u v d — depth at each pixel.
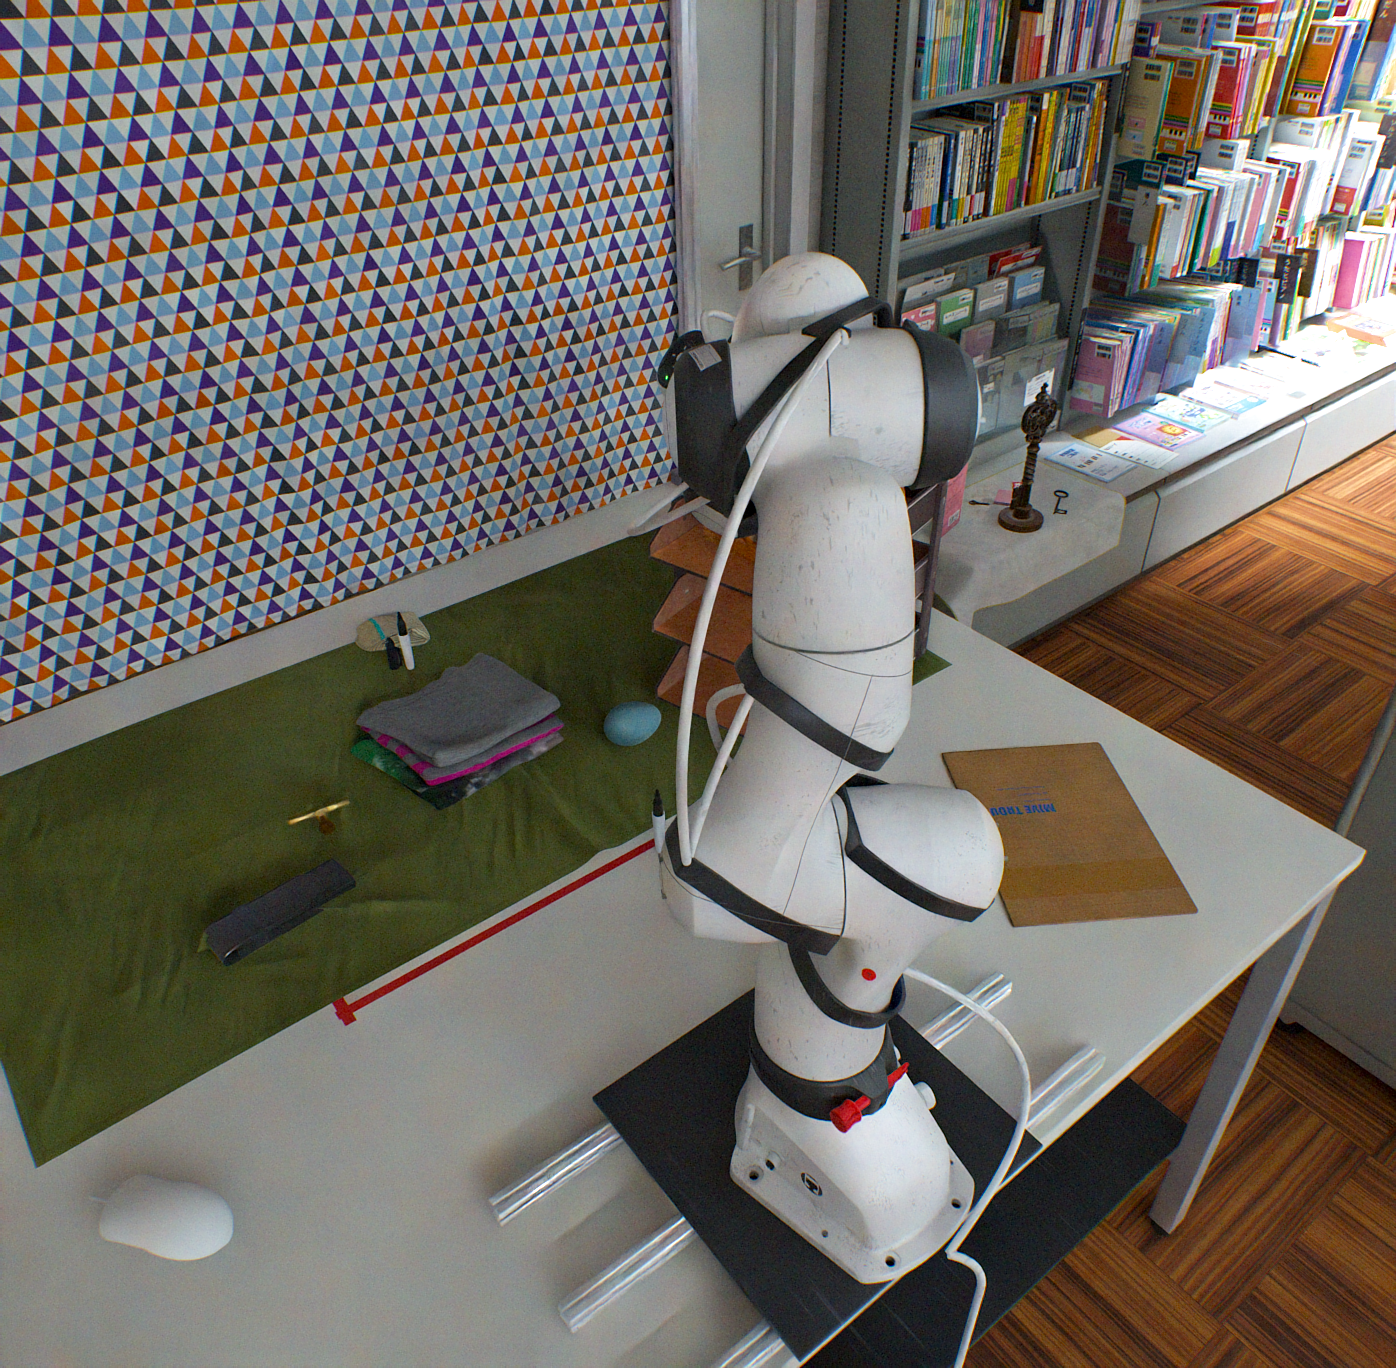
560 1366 0.913
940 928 0.831
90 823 1.431
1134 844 1.356
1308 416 3.655
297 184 1.505
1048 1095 1.075
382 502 1.805
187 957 1.256
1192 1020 2.185
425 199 1.619
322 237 1.558
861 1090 0.923
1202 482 3.375
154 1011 1.199
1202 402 3.530
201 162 1.424
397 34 1.492
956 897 0.810
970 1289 1.569
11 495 1.472
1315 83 3.276
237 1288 0.968
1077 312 3.220
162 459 1.567
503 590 1.851
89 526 1.550
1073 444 3.342
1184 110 2.899
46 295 1.387
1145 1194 1.911
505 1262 0.981
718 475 0.750
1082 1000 1.183
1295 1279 1.792
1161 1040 1.160
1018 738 1.521
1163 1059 2.119
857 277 0.824
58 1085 1.130
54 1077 1.137
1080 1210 1.654
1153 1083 2.079
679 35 1.706
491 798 1.448
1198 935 1.248
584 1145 1.047
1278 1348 1.713
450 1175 1.046
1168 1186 1.791
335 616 1.800
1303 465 3.779
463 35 1.547
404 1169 1.052
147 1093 1.121
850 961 0.863
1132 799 1.418
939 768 1.476
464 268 1.704
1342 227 3.896
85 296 1.413
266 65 1.416
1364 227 4.058
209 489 1.629
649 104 1.764
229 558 1.696
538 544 1.971
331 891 1.304
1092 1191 1.677
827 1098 0.925
